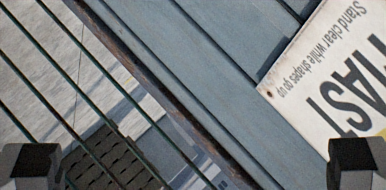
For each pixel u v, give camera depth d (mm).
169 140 2398
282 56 810
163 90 1181
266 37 832
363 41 677
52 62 2438
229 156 1153
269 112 932
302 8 739
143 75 1192
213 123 1104
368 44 674
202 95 1087
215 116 1100
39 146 183
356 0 647
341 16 679
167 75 1126
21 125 2315
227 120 1074
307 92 818
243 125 1040
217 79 1009
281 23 775
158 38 1079
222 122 1093
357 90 737
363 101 741
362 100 741
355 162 176
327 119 821
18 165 176
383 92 704
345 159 177
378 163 175
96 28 1224
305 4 731
